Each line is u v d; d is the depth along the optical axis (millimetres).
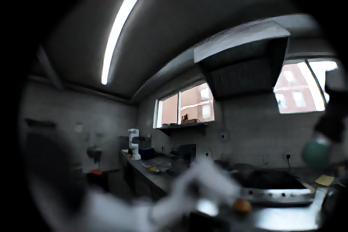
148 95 2409
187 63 1255
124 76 1388
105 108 1866
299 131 396
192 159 887
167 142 1532
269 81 547
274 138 569
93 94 1510
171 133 1486
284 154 473
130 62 1065
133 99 2256
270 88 560
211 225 493
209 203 354
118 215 85
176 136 1399
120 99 2136
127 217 99
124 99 2404
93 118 1560
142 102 2680
